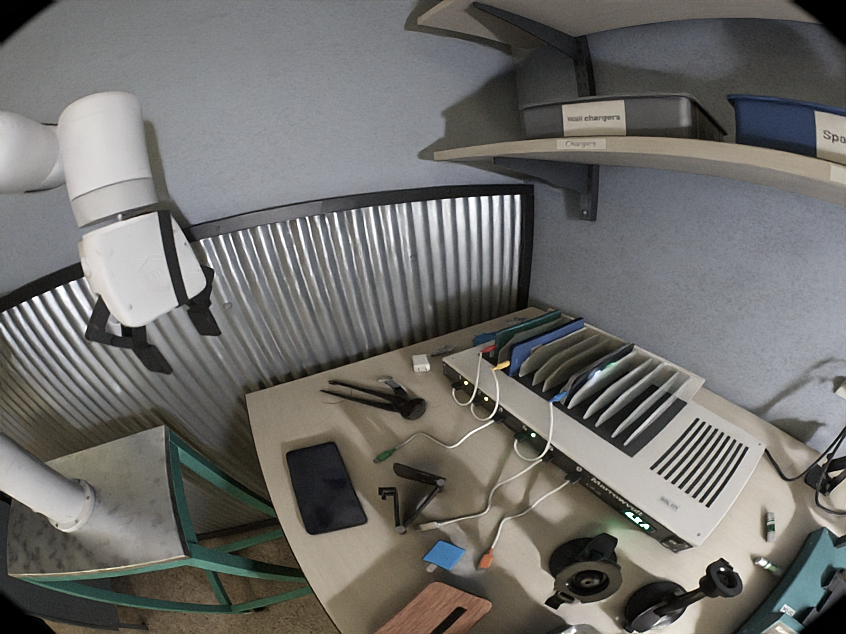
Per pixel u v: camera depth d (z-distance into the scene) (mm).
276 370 590
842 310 189
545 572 204
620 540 222
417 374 564
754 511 184
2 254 209
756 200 262
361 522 283
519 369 463
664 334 504
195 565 209
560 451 328
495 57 429
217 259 434
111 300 166
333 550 249
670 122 170
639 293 526
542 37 276
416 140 490
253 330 526
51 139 87
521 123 554
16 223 208
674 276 446
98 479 268
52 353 319
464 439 412
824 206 169
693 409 339
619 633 100
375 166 488
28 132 58
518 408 401
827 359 220
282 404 499
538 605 164
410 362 600
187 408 527
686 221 383
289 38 270
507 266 742
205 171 360
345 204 474
